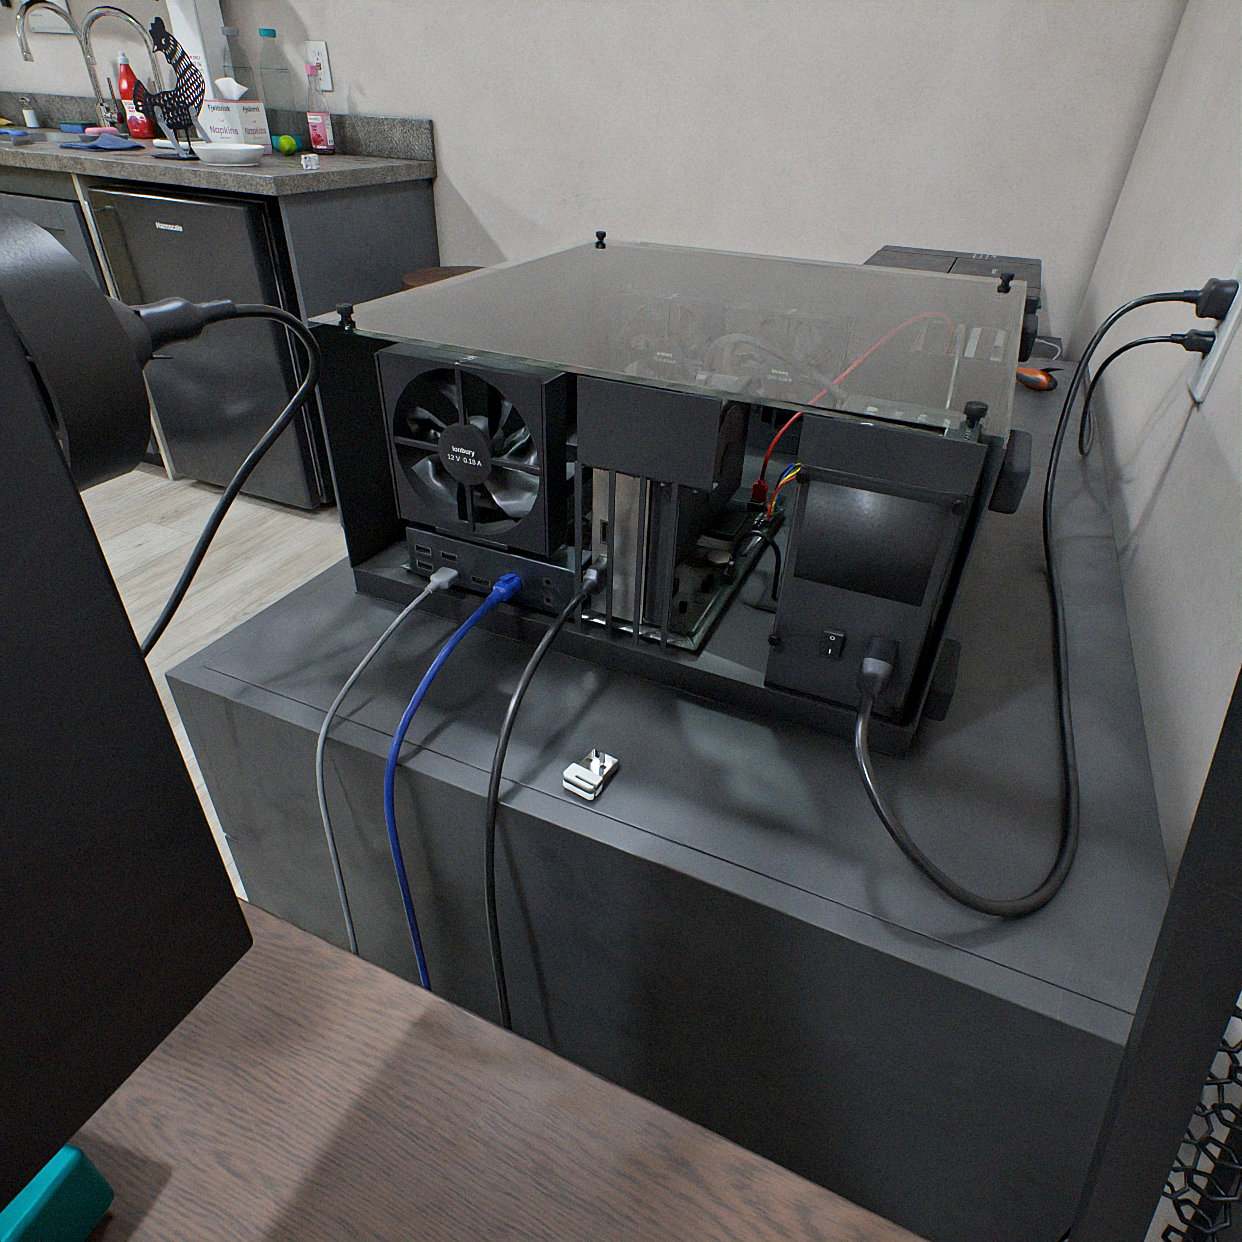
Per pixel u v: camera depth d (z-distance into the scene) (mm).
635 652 538
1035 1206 430
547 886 473
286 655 558
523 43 1995
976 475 386
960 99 1691
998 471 381
